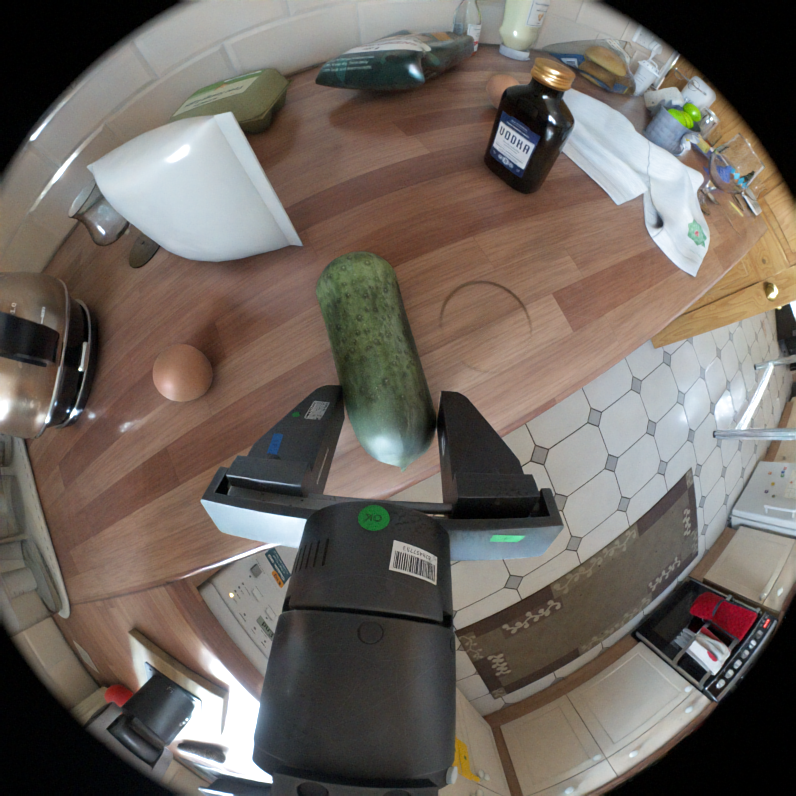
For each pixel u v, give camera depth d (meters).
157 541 0.213
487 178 0.231
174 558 0.211
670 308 0.217
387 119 0.241
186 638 0.204
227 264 0.230
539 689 0.988
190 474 0.217
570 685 0.905
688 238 0.214
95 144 0.158
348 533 0.085
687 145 0.186
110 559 0.212
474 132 0.237
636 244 0.223
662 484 1.063
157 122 0.210
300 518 0.104
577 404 1.109
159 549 0.212
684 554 1.011
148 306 0.231
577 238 0.224
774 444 0.967
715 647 0.365
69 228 0.244
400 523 0.089
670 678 0.474
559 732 0.608
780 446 0.854
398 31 0.198
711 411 1.076
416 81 0.189
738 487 1.021
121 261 0.238
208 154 0.105
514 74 0.251
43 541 0.209
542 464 1.097
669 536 1.030
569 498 1.080
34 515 0.212
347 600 0.066
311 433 0.145
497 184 0.230
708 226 0.225
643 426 1.090
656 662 0.635
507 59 0.257
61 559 0.212
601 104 0.202
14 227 0.124
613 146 0.230
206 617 0.229
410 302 0.222
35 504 0.213
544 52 0.265
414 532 0.088
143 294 0.232
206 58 0.152
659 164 0.195
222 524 0.115
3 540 0.165
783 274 0.250
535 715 0.799
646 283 0.219
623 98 0.252
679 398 1.091
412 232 0.227
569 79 0.094
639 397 1.101
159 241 0.177
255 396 0.220
